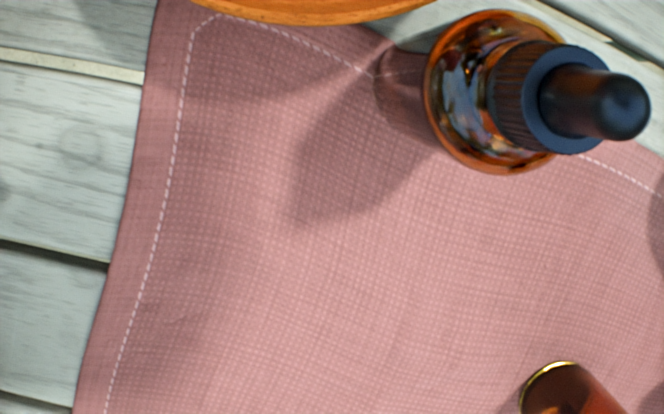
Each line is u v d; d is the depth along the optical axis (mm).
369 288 203
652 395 247
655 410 252
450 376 225
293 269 193
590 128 72
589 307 221
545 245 206
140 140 168
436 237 198
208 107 167
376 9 115
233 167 177
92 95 160
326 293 202
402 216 193
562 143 85
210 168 176
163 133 168
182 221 181
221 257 188
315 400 222
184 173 176
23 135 161
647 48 176
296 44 162
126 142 169
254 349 207
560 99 76
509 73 85
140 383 207
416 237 197
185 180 176
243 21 156
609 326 226
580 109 71
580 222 203
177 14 151
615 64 177
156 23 152
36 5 142
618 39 178
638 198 202
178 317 198
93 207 177
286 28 159
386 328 212
